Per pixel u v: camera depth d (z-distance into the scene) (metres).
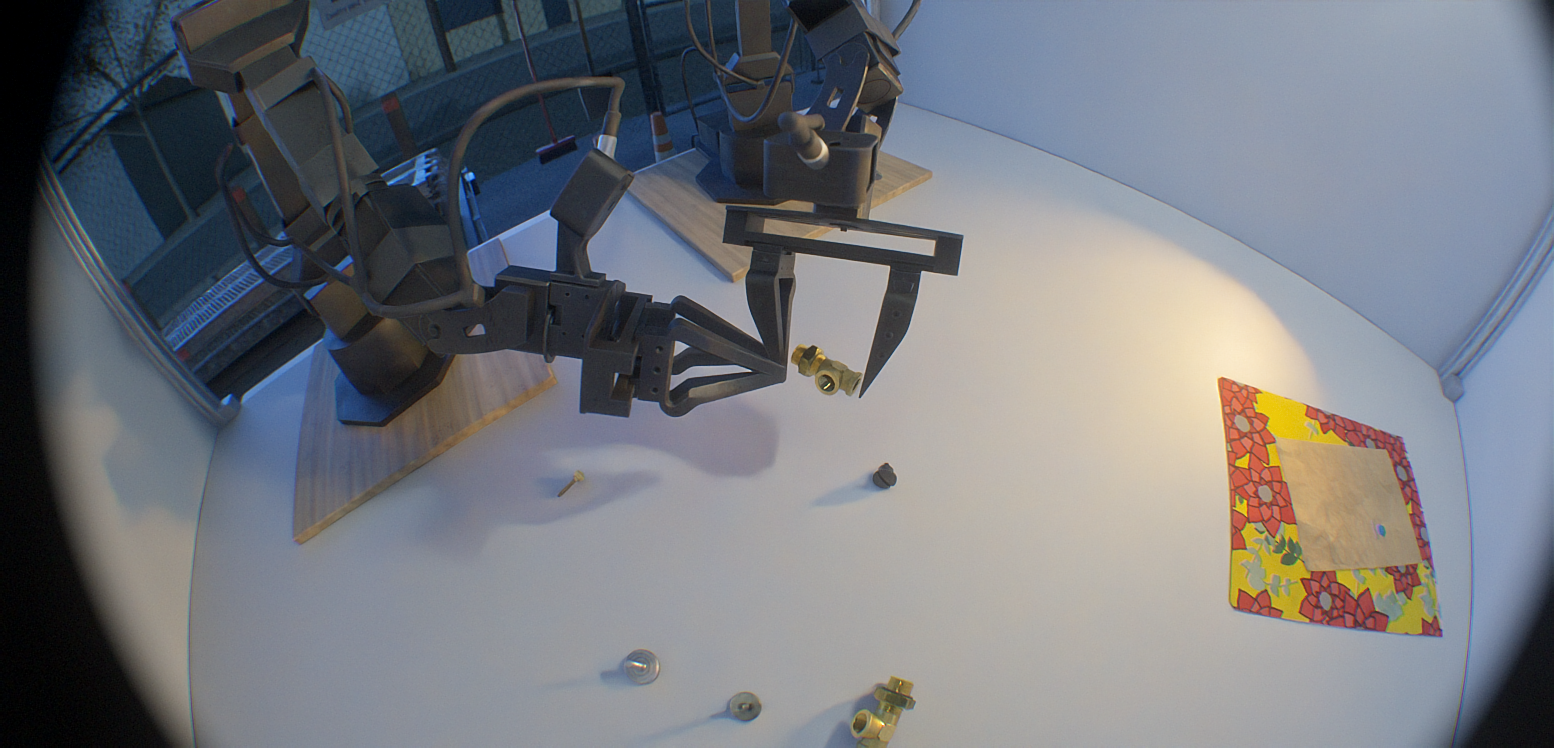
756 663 0.234
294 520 0.251
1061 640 0.226
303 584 0.216
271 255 1.012
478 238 1.394
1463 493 0.172
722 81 0.540
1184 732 0.156
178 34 0.079
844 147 0.182
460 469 0.334
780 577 0.278
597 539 0.296
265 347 0.960
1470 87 0.160
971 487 0.320
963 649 0.233
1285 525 0.240
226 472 0.277
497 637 0.230
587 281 0.246
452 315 0.212
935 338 0.437
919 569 0.277
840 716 0.207
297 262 0.276
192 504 0.214
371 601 0.226
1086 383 0.382
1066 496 0.305
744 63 0.551
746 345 0.316
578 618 0.250
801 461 0.347
